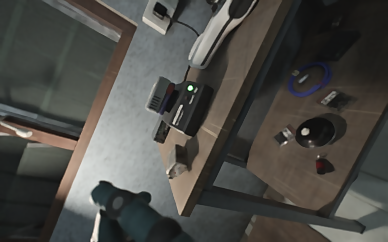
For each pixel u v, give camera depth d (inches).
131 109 23.21
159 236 2.92
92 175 23.45
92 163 23.07
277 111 29.53
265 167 27.34
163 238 2.88
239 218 37.03
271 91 31.56
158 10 19.34
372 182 23.56
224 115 9.68
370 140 17.62
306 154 22.33
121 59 22.08
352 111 19.53
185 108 12.44
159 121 20.33
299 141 21.94
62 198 23.58
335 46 23.01
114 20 20.78
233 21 11.70
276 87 31.77
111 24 20.81
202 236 34.21
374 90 18.44
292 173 23.04
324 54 24.04
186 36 23.52
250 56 9.58
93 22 21.79
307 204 20.03
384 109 17.23
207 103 12.20
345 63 22.29
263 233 34.03
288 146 25.10
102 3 19.64
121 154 24.21
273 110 30.45
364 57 20.55
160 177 27.42
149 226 3.11
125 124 23.41
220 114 10.15
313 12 30.65
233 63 11.22
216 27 12.05
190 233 32.81
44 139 21.13
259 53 9.17
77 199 23.50
